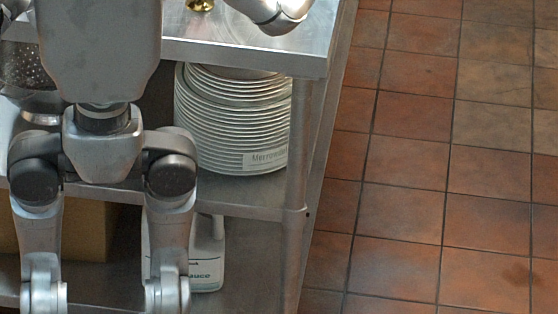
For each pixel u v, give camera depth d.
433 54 4.237
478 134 3.929
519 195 3.726
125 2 2.370
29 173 2.569
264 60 2.678
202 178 2.969
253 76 2.889
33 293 2.749
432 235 3.578
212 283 3.140
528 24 4.399
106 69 2.445
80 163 2.552
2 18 2.405
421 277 3.452
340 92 3.852
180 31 2.697
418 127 3.938
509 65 4.209
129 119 2.571
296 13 2.462
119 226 3.316
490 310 3.377
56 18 2.375
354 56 4.201
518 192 3.736
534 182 3.773
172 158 2.605
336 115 3.960
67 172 2.572
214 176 2.977
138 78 2.465
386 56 4.210
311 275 3.433
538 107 4.048
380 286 3.418
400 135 3.903
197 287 3.140
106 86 2.466
